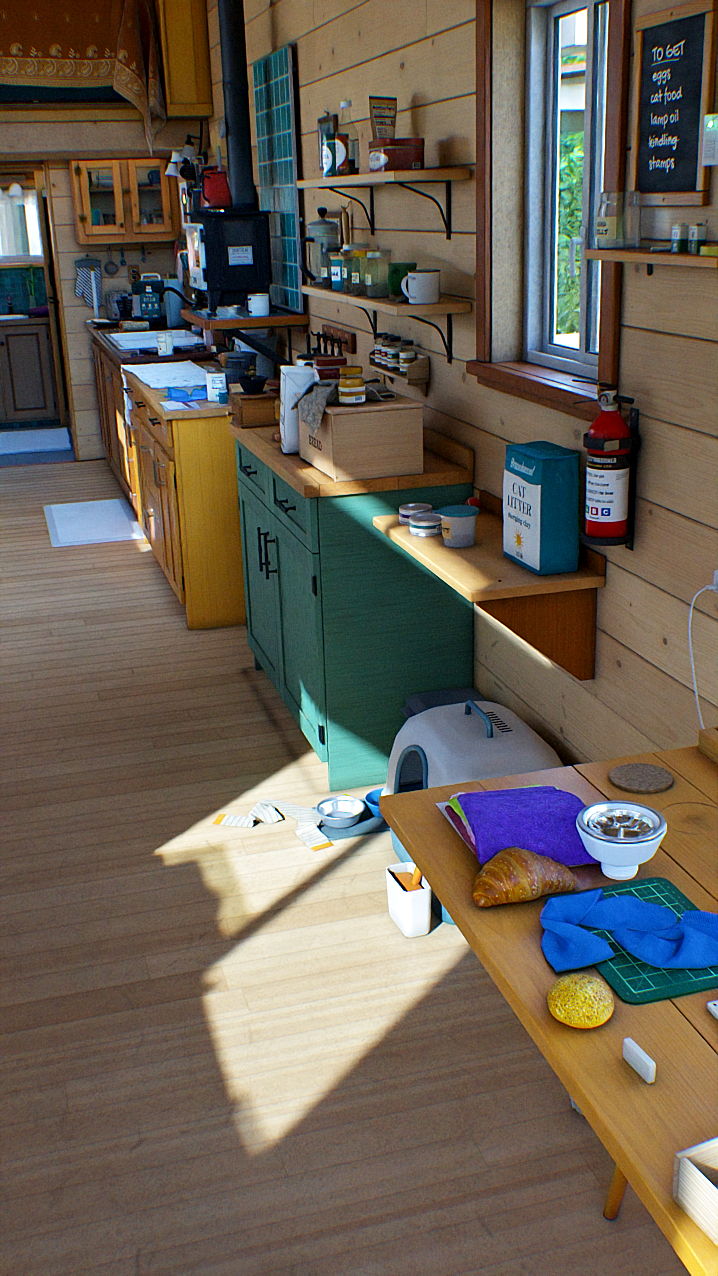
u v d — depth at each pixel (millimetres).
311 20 4475
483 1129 2292
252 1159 2237
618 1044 1334
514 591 2689
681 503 2397
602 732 2853
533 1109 2338
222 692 4389
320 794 3609
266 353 5024
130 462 6633
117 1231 2089
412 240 3709
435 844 1760
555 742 3123
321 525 3370
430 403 3728
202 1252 2042
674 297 2332
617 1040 1341
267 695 4349
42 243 9430
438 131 3400
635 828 1666
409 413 3344
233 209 5138
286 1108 2361
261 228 5053
